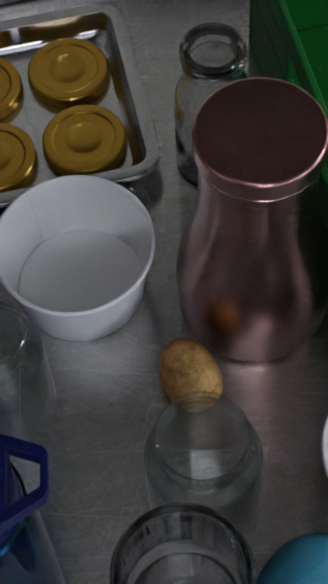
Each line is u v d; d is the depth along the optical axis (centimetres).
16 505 57.1
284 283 76.9
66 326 83.2
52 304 86.9
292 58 85.0
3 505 57.3
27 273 88.3
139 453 81.5
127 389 84.0
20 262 88.2
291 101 70.8
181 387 79.5
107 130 93.9
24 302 80.8
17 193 89.8
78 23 99.2
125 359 85.2
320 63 97.1
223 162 68.8
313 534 73.5
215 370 80.1
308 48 97.9
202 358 79.9
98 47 98.1
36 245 89.3
